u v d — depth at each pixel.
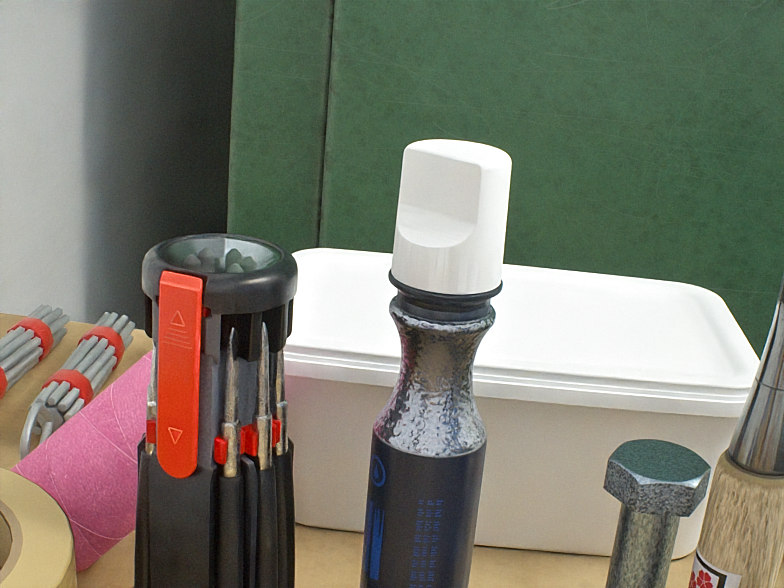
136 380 0.356
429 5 0.625
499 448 0.384
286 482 0.315
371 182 0.663
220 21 1.033
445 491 0.297
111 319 0.531
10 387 0.481
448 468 0.294
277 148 0.672
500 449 0.384
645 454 0.283
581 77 0.629
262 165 0.677
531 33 0.624
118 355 0.511
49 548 0.297
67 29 0.653
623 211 0.652
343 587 0.374
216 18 1.017
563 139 0.642
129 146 0.804
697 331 0.422
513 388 0.369
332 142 0.657
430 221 0.281
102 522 0.351
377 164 0.659
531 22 0.622
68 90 0.668
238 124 0.670
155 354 0.297
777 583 0.390
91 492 0.347
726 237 0.650
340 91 0.647
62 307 0.701
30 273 0.641
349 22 0.633
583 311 0.434
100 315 0.779
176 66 0.903
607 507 0.391
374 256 0.469
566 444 0.381
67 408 0.441
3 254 0.598
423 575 0.305
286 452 0.314
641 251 0.659
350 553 0.394
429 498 0.297
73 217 0.703
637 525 0.280
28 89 0.606
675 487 0.270
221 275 0.280
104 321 0.533
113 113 0.759
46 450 0.356
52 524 0.308
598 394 0.367
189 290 0.278
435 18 0.627
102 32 0.715
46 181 0.650
